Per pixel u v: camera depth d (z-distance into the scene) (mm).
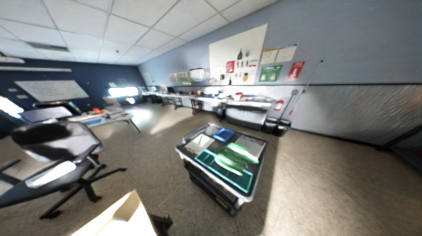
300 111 1751
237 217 775
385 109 1201
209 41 2119
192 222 760
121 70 4782
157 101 5166
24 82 2899
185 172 1184
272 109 2039
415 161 1032
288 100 1747
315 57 1336
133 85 5378
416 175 1013
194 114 3140
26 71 3068
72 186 1009
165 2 1209
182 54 2794
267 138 1762
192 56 2613
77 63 3740
